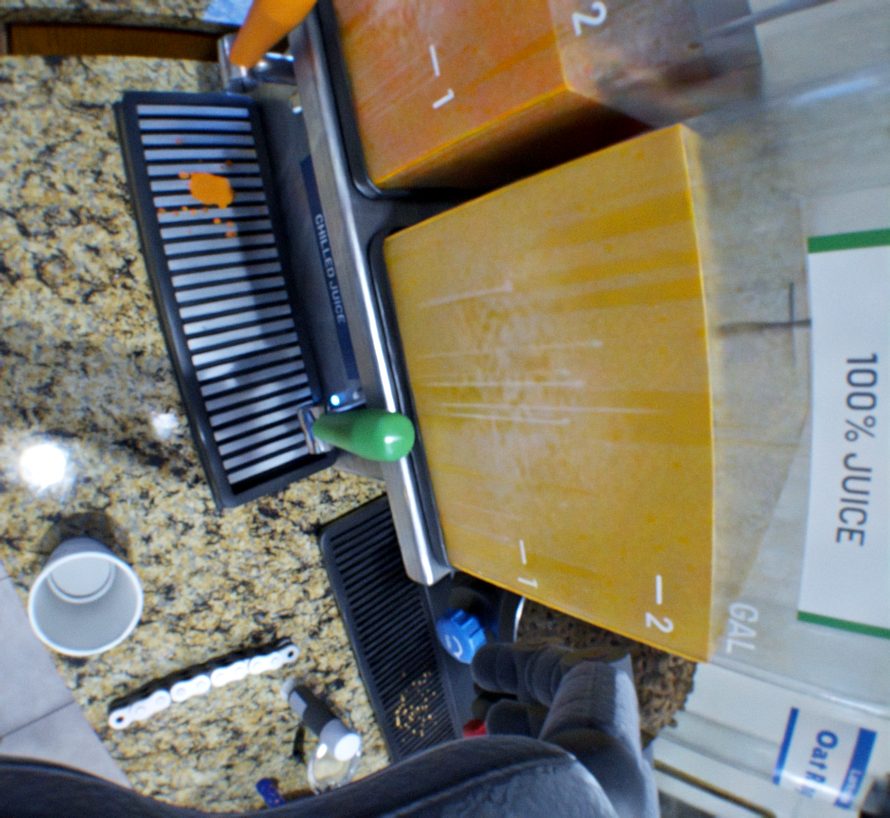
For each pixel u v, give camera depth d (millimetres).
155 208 349
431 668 629
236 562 458
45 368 337
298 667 508
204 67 404
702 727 619
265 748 478
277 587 490
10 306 316
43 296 333
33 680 954
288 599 499
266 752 479
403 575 588
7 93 292
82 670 355
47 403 339
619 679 87
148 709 371
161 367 404
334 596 541
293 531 502
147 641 396
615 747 58
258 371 421
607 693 78
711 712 601
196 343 380
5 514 318
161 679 404
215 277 388
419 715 619
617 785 53
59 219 335
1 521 315
